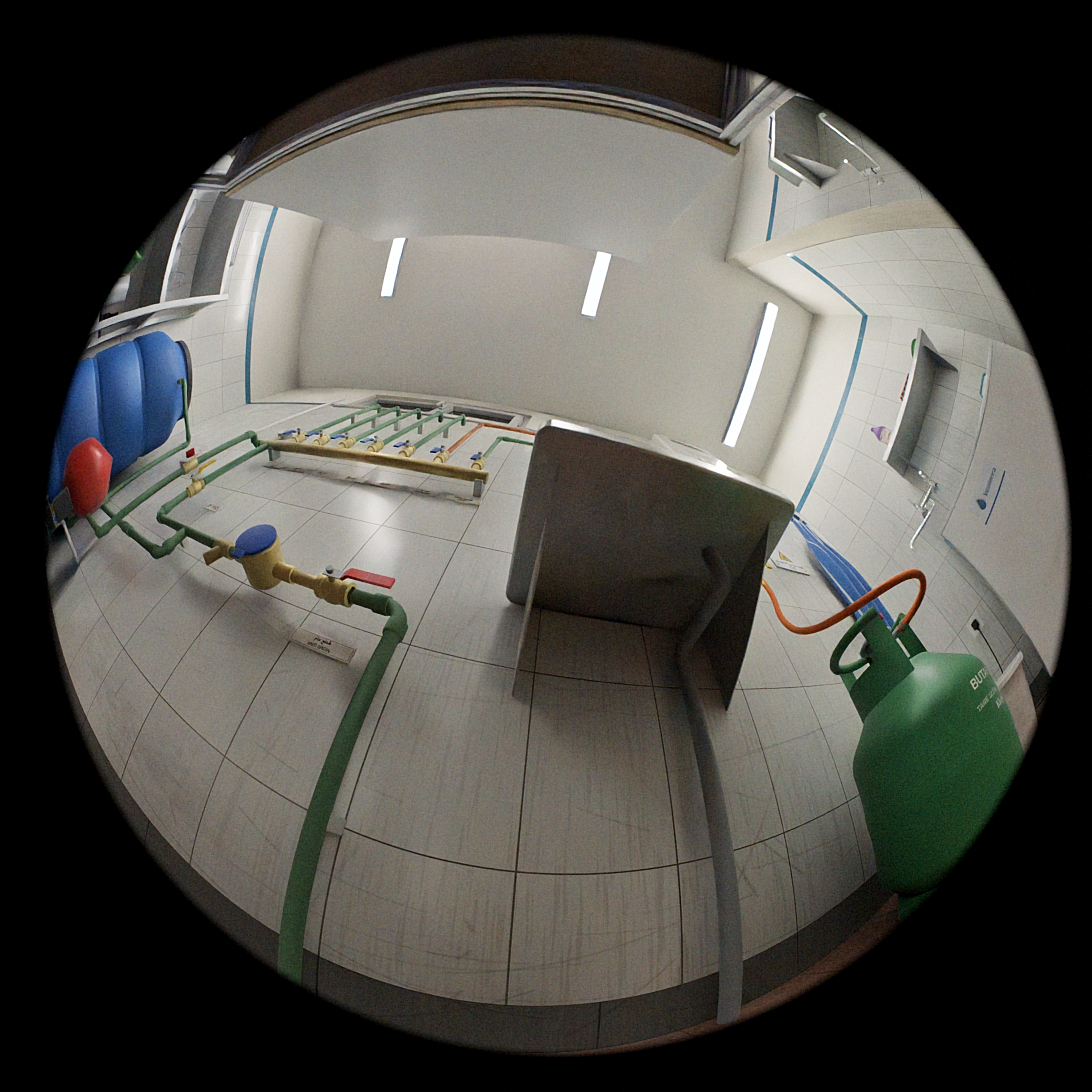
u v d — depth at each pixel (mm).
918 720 171
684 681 464
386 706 357
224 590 383
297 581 410
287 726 271
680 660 498
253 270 866
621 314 1804
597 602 574
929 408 715
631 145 257
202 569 388
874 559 1146
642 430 2265
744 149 712
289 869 119
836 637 704
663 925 160
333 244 1319
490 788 305
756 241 1041
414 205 589
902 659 263
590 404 2180
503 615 558
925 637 715
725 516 471
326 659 379
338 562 551
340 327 1774
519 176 448
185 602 312
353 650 406
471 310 1803
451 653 463
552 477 450
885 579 1048
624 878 223
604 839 269
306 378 1978
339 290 1587
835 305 1179
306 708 305
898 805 128
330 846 173
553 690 451
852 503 1354
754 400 2047
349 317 1738
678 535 493
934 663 205
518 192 545
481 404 2085
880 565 1098
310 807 170
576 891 206
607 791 327
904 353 795
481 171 415
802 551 1215
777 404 2035
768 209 822
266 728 252
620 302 1754
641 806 312
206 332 785
